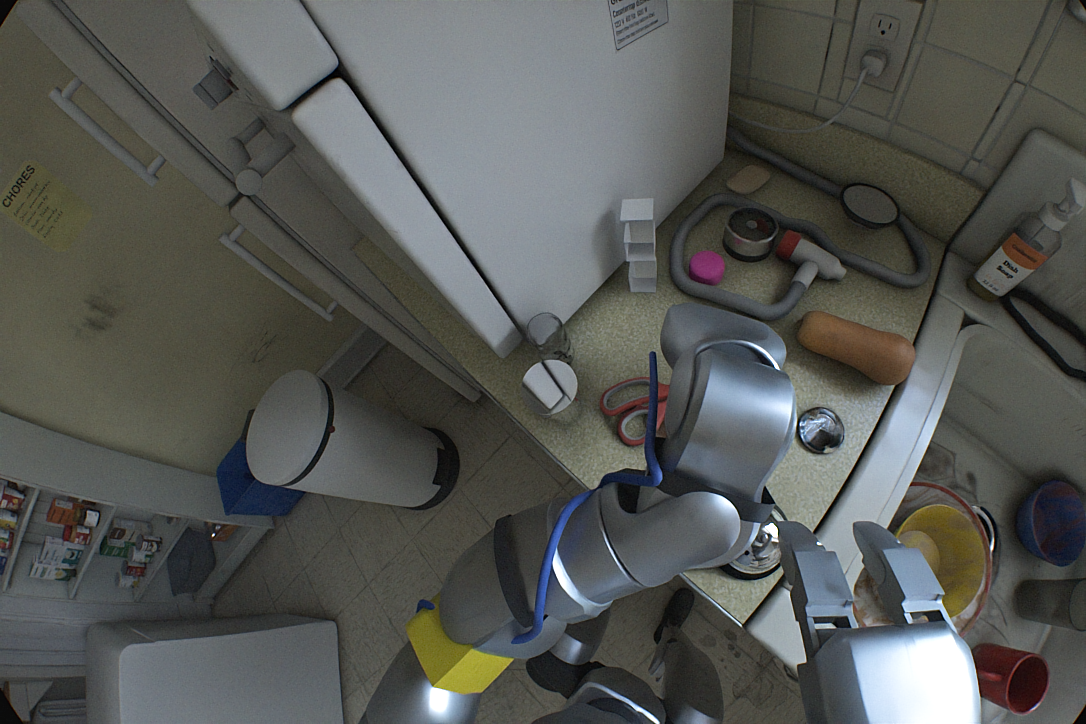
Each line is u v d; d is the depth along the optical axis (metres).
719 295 0.406
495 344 0.381
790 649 0.241
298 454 0.794
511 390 0.450
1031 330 0.257
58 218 0.570
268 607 1.333
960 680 0.076
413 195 0.222
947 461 0.386
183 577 1.339
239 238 1.069
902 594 0.125
